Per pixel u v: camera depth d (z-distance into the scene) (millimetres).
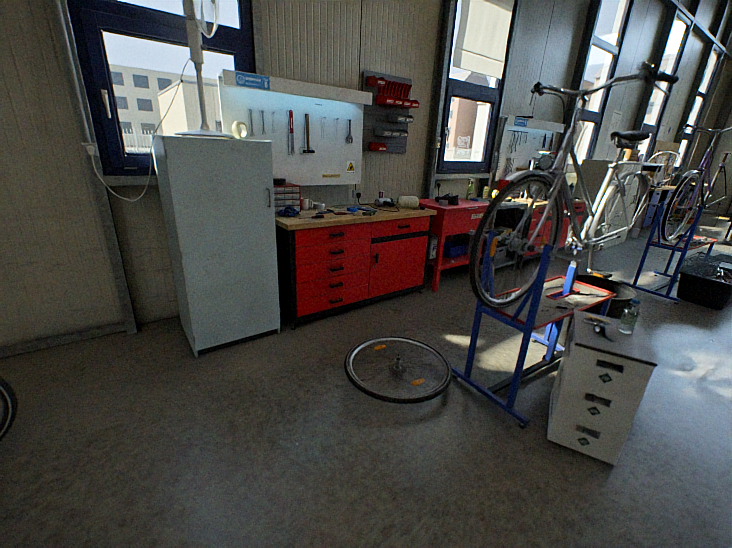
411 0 3210
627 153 5516
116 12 1993
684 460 1708
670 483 1582
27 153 2037
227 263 2219
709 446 1800
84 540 1245
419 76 3530
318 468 1567
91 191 2264
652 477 1607
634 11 5671
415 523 1358
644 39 6181
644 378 1483
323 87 2677
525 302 1724
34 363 2173
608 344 1570
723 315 3368
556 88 1671
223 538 1274
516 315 1779
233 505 1390
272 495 1437
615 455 1636
